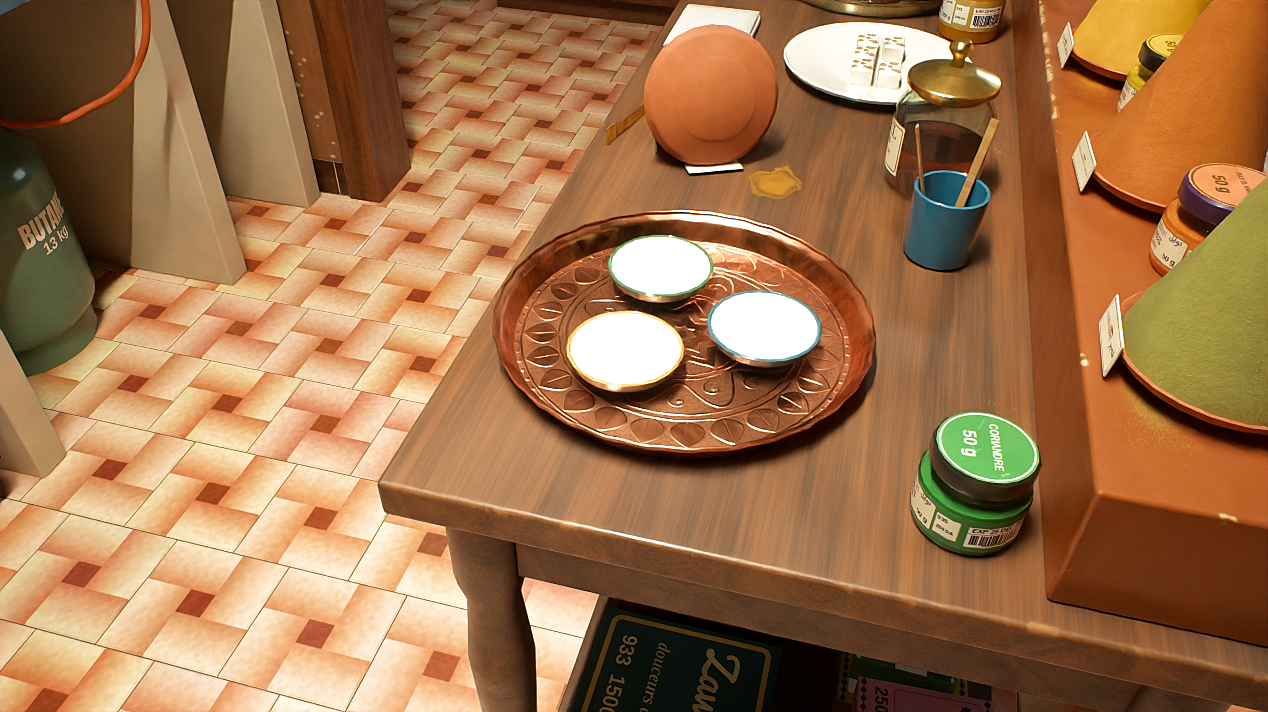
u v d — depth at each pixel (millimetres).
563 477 607
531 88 2813
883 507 592
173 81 1791
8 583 1502
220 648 1421
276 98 2133
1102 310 594
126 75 1792
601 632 1139
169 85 1784
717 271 770
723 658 1115
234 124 2209
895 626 558
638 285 743
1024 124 924
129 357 1903
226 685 1377
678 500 594
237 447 1725
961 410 657
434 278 2112
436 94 2777
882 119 973
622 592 675
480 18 3195
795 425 641
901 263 785
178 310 2016
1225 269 489
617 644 1127
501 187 2399
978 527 544
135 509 1616
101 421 1769
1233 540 480
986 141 751
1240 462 500
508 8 3263
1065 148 747
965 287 762
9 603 1474
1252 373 489
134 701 1357
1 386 1539
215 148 2269
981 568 558
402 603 1487
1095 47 825
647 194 860
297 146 2219
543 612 1475
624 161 903
